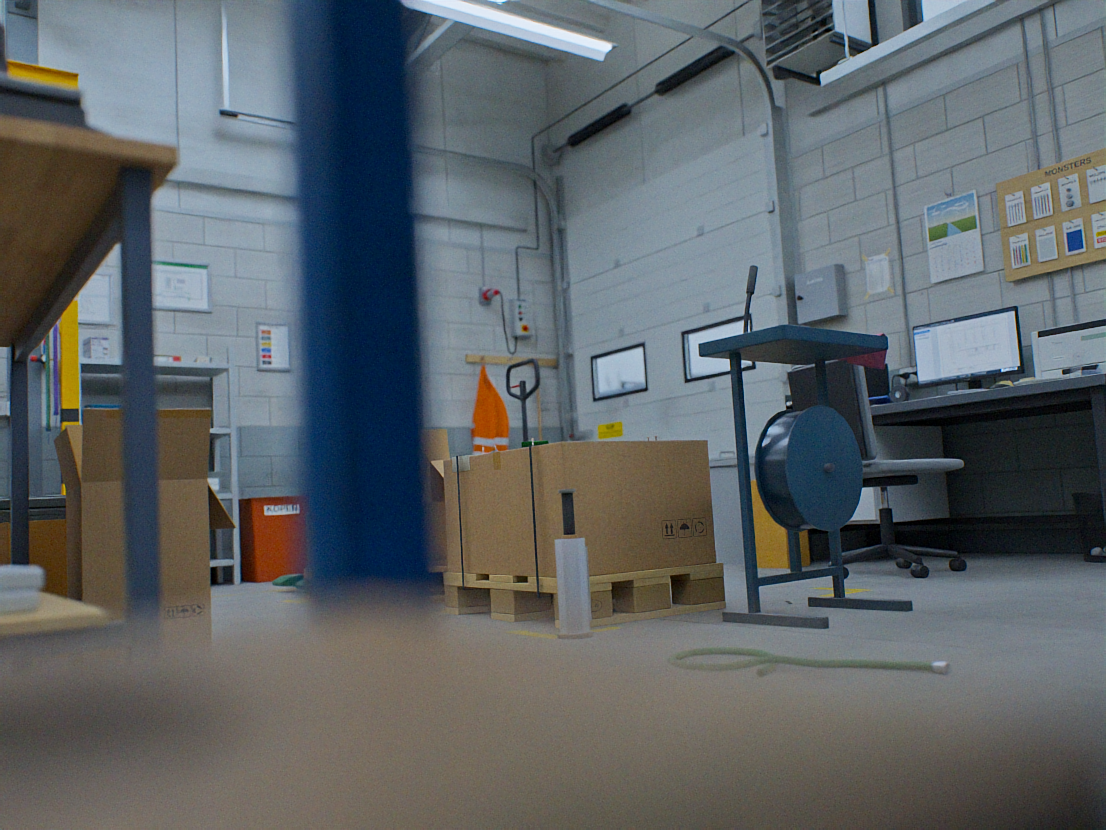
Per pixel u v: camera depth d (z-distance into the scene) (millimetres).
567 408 7693
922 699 112
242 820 81
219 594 5045
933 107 5097
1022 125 4697
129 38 6187
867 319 5433
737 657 148
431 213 7255
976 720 100
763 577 2689
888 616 2649
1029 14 4659
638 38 7098
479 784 87
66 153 1313
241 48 6606
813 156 5754
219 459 6168
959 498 4962
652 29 6969
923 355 4898
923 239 5142
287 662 171
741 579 4119
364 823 78
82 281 1789
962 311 4954
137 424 1336
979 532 4870
